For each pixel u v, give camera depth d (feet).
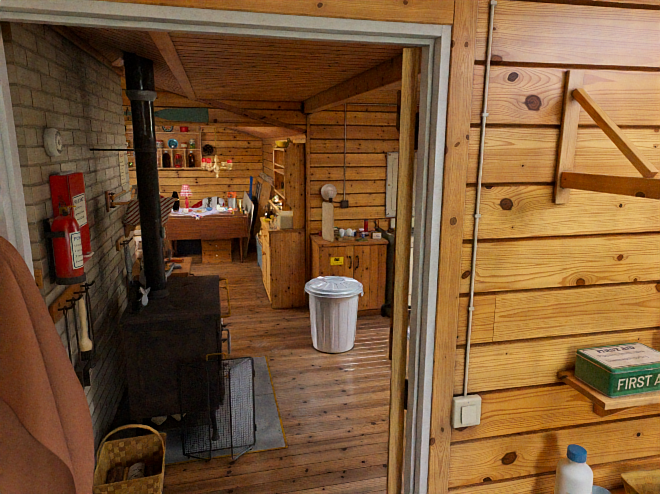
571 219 4.085
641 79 3.966
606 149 4.024
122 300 11.398
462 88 3.585
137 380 8.815
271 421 10.027
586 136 3.956
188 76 9.872
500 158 3.817
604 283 4.367
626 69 3.977
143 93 8.833
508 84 3.705
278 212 17.272
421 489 4.266
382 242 15.514
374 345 13.834
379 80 8.245
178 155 29.146
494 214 3.906
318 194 16.304
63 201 6.651
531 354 4.273
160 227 9.537
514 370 4.265
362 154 16.350
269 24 3.204
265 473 8.480
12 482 2.733
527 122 3.808
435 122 3.636
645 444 4.808
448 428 4.178
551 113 3.840
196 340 8.897
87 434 3.051
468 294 4.041
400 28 3.409
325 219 15.527
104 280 9.827
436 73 3.589
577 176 3.750
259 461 8.795
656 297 4.467
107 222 10.226
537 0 3.664
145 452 8.455
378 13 3.334
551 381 4.385
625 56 3.889
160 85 13.538
